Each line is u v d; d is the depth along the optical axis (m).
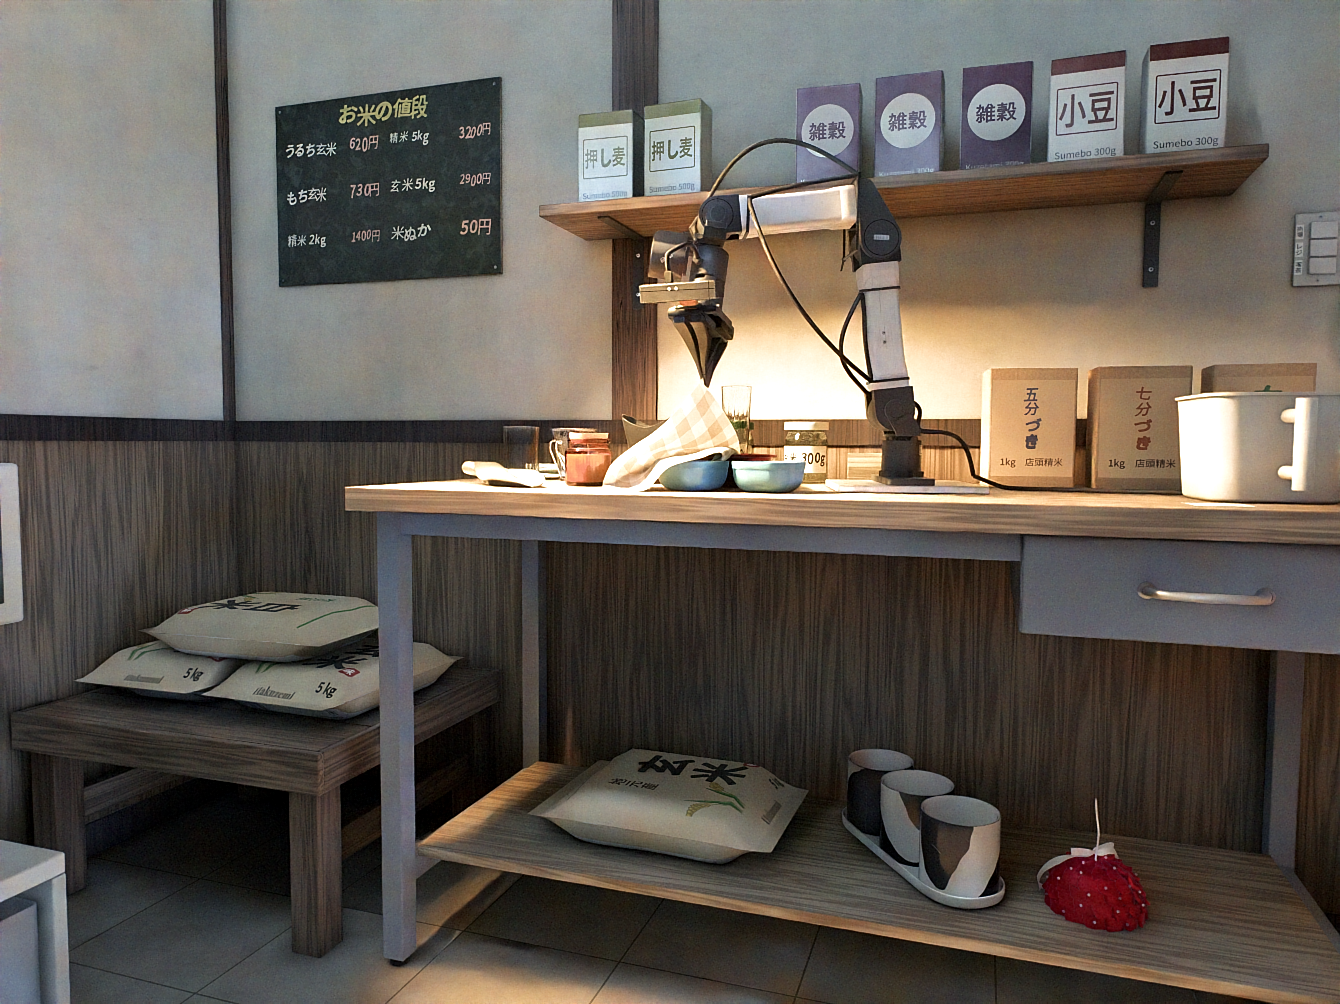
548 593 2.020
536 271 1.985
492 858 1.510
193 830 2.052
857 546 1.251
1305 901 1.417
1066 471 1.525
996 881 1.373
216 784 2.234
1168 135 1.459
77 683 1.889
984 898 1.347
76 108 1.857
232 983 1.475
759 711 1.882
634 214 1.713
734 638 1.890
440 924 1.659
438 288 2.064
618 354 1.932
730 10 1.819
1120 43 1.605
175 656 1.802
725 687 1.902
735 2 1.815
